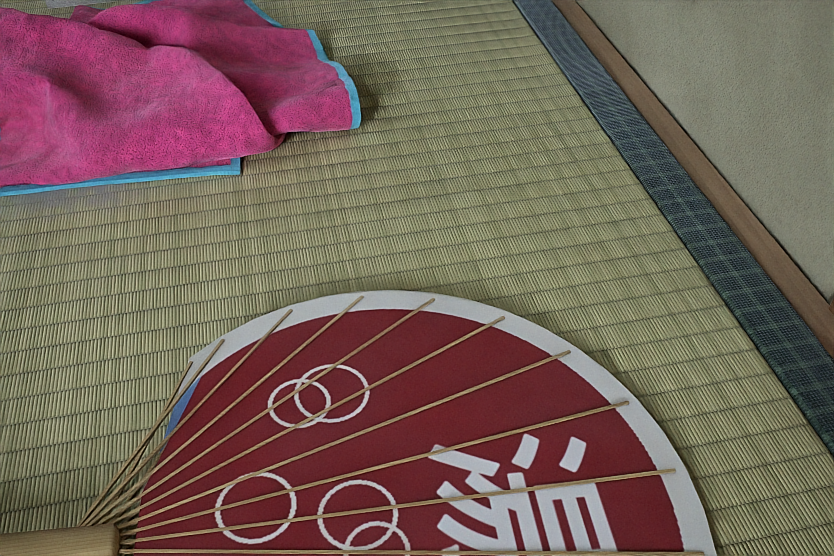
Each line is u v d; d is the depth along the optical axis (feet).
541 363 1.133
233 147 1.477
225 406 1.062
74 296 1.270
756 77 1.387
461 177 1.495
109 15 1.647
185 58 1.565
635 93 1.735
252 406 1.063
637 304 1.251
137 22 1.663
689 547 0.935
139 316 1.237
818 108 1.243
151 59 1.593
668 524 0.956
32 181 1.440
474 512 0.959
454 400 1.082
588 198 1.447
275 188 1.473
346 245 1.356
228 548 0.915
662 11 1.668
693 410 1.102
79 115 1.452
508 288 1.278
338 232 1.381
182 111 1.476
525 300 1.259
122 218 1.411
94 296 1.269
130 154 1.437
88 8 1.878
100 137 1.429
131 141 1.439
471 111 1.661
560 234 1.374
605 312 1.239
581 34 1.935
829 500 1.000
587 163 1.525
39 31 1.565
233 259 1.332
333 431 1.038
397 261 1.326
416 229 1.386
